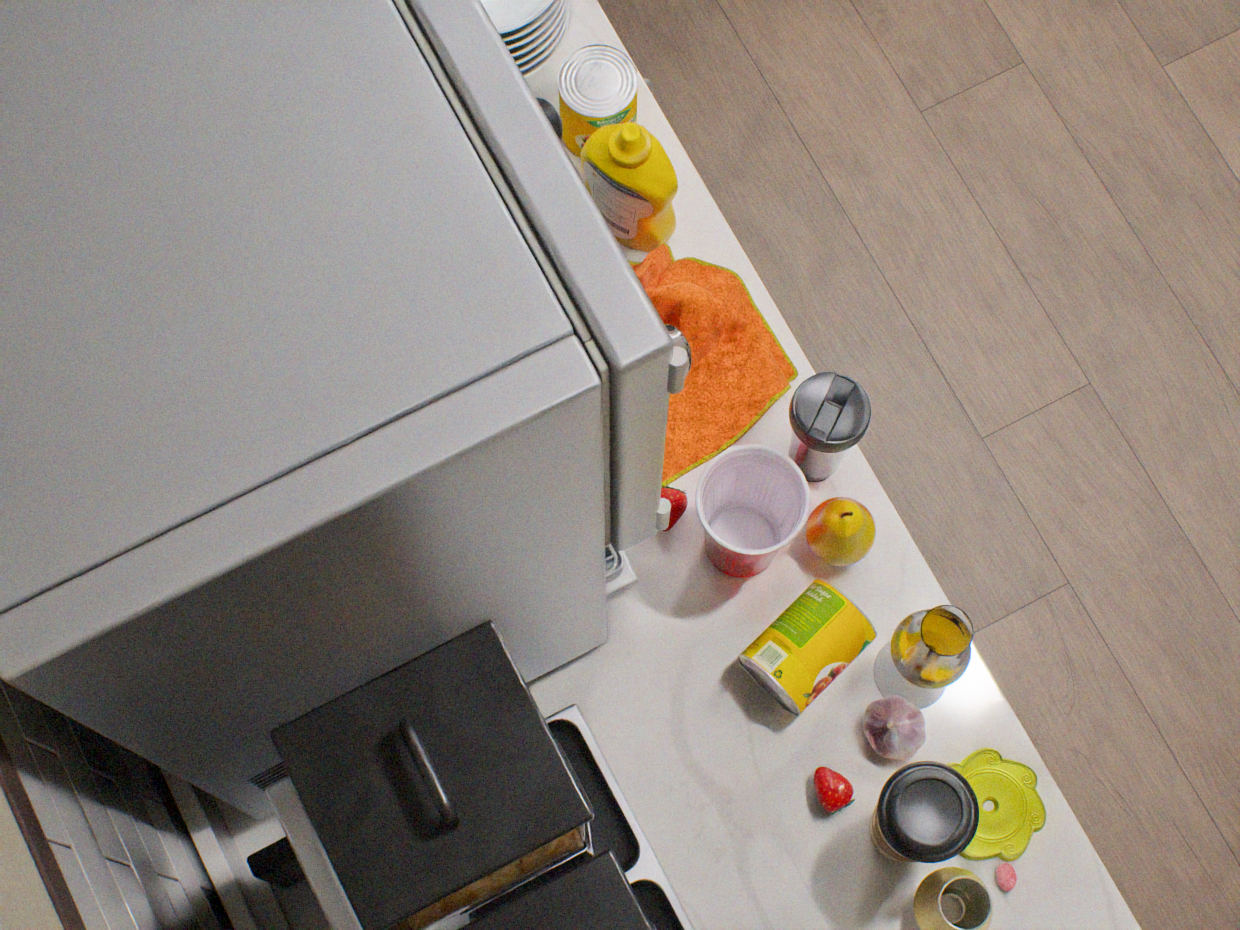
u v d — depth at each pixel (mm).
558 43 1873
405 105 1080
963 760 1743
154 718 1203
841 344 2766
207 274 1051
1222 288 2794
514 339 1042
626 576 1748
